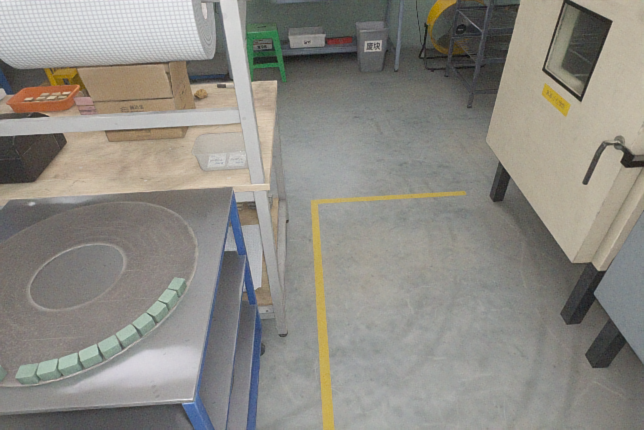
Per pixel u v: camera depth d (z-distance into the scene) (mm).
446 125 3139
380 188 2560
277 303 1627
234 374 1327
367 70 3980
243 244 1342
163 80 1350
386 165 2752
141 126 1129
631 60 1211
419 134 3050
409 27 4301
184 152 1418
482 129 3073
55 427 961
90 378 770
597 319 1786
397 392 1571
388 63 4151
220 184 1266
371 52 3862
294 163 2810
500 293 1911
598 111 1360
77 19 964
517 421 1475
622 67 1247
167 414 975
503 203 2407
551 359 1652
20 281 958
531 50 1739
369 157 2835
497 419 1482
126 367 784
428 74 3901
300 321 1832
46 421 972
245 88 1066
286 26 4235
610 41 1289
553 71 1622
